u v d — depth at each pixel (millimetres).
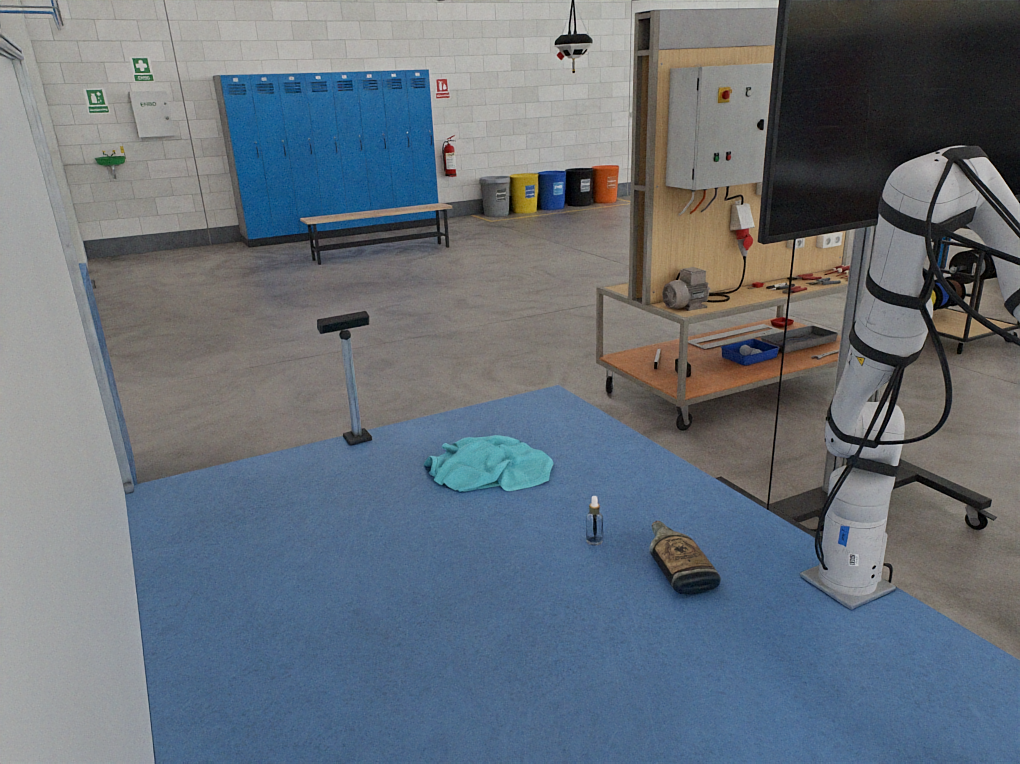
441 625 1295
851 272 2763
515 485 1721
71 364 1134
